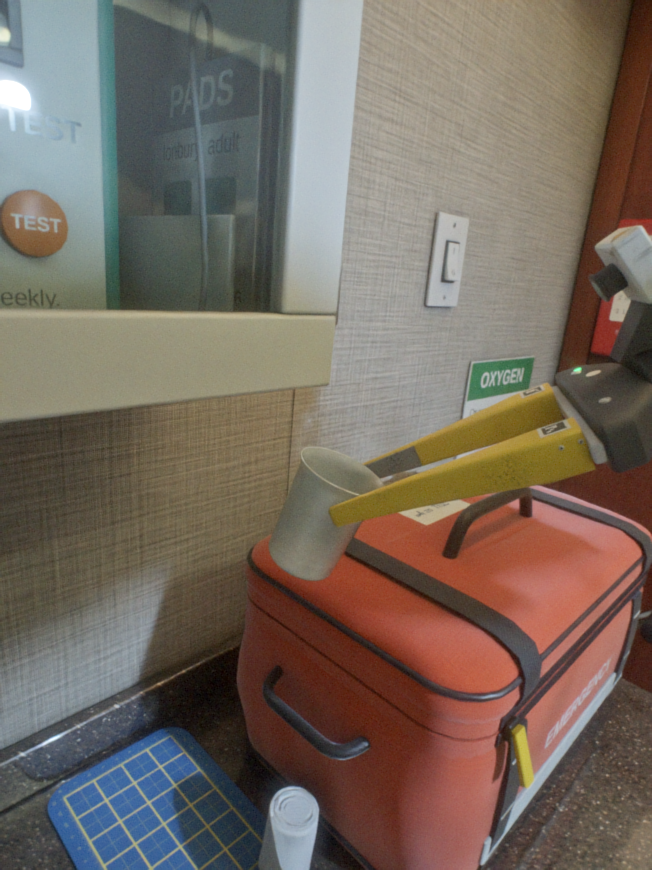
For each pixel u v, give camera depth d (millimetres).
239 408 547
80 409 243
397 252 656
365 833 418
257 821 467
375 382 690
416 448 372
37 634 458
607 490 1056
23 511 423
